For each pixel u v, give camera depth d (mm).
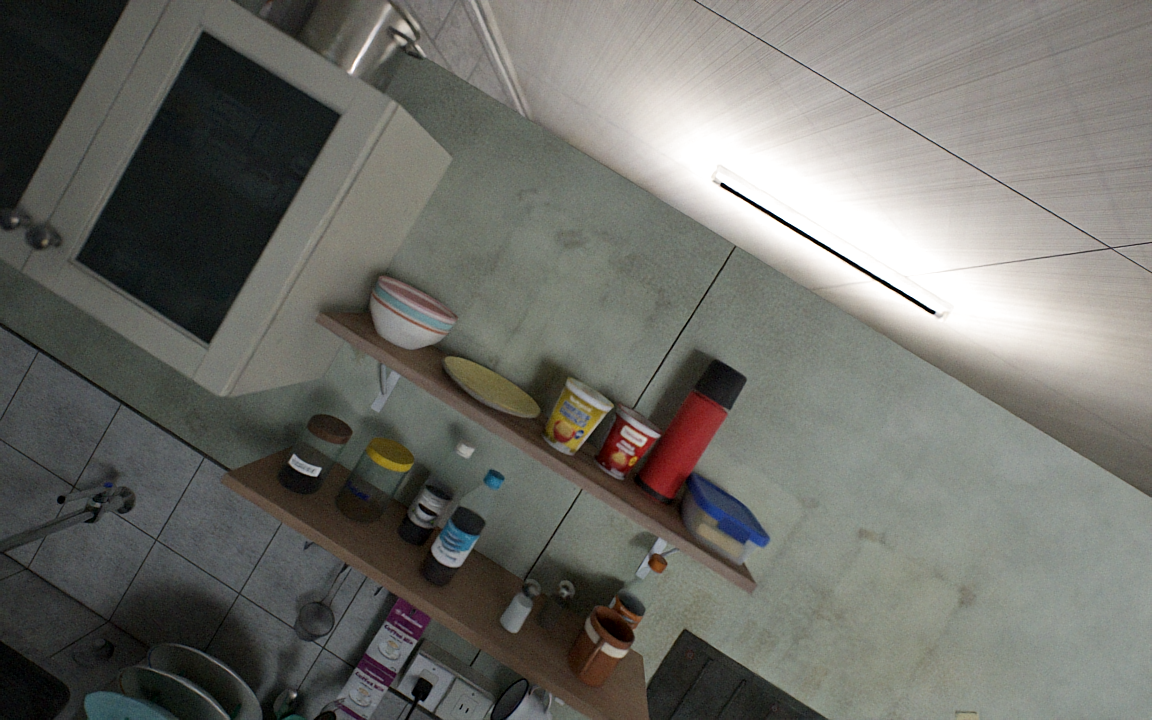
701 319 976
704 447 888
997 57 1020
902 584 973
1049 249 1503
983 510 962
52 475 1036
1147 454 2628
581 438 838
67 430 1032
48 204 748
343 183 726
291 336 822
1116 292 1510
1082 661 961
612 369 987
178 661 934
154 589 1033
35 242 717
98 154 742
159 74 734
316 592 1017
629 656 973
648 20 1587
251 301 738
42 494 1039
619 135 2715
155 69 734
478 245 992
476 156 987
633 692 883
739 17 1339
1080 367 2123
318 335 899
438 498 899
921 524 968
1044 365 2318
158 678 864
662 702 996
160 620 1035
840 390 967
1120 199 1176
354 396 1013
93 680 936
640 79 1982
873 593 976
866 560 975
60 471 1035
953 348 2824
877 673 980
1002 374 2760
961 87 1139
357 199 774
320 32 761
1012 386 2850
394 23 813
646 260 977
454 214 992
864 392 965
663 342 981
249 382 788
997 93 1099
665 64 1772
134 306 747
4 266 1039
